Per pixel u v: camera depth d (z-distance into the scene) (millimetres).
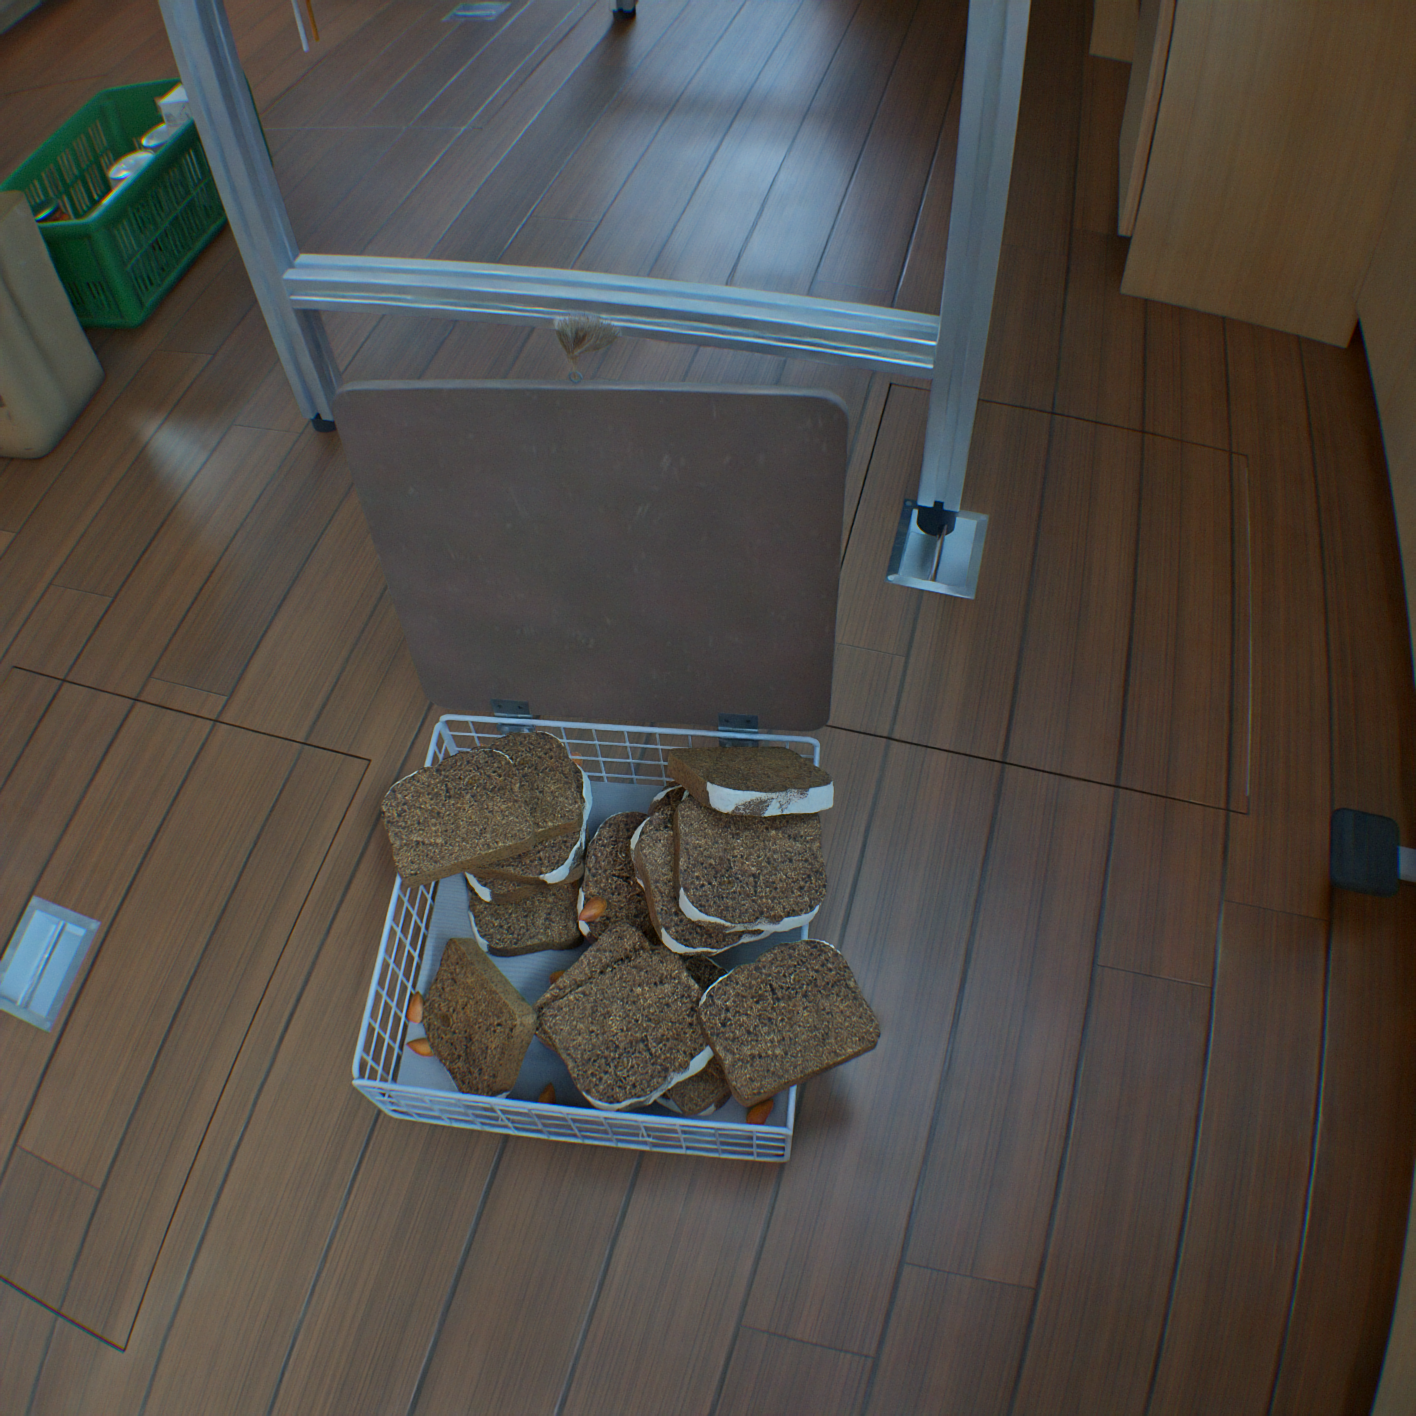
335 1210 797
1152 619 1052
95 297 1362
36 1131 829
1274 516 1118
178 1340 738
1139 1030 842
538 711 899
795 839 812
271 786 1002
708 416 660
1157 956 874
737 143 1546
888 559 1106
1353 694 995
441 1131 830
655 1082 745
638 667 844
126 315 1372
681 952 788
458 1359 735
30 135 1855
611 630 816
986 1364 716
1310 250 1176
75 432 1296
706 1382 722
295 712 1045
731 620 794
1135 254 1271
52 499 1232
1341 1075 804
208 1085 853
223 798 998
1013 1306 737
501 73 1727
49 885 956
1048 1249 757
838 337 971
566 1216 792
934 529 1136
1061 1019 852
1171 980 862
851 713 1013
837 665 1041
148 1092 849
